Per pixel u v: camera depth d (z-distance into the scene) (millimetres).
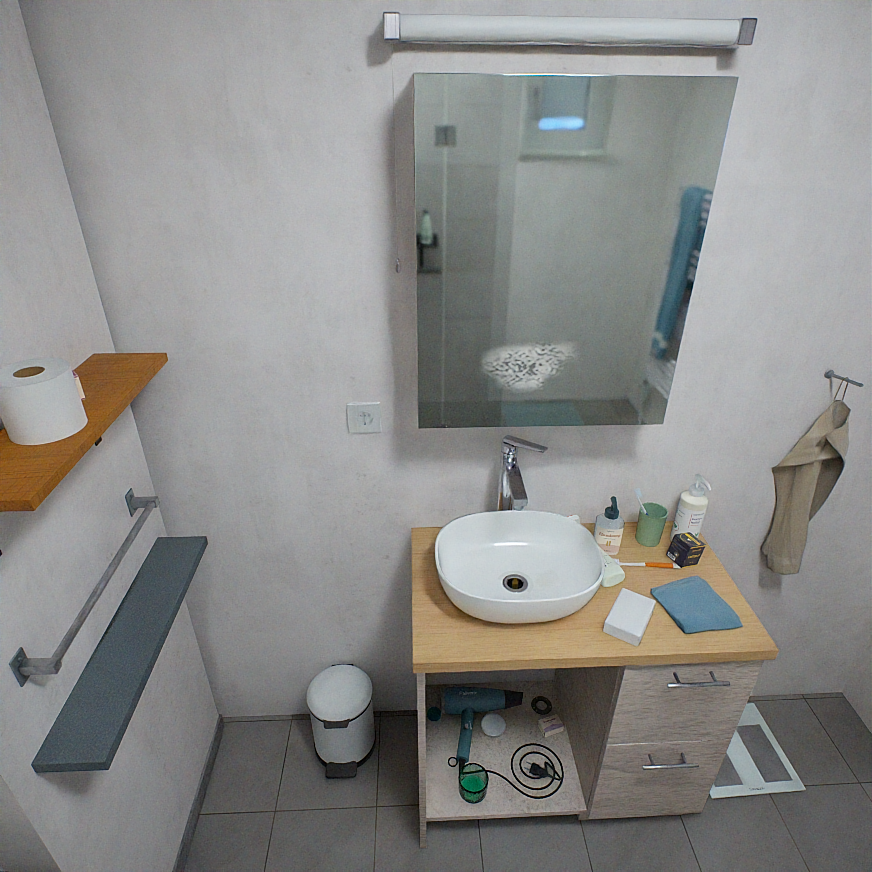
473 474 1581
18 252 999
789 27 1112
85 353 1201
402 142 1179
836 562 1806
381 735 1974
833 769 1880
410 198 1231
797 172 1242
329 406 1461
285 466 1540
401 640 1883
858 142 1218
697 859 1656
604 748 1480
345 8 1066
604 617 1376
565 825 1733
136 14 1055
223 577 1717
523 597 1401
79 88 1106
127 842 1332
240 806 1772
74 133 1142
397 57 1107
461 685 1984
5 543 954
